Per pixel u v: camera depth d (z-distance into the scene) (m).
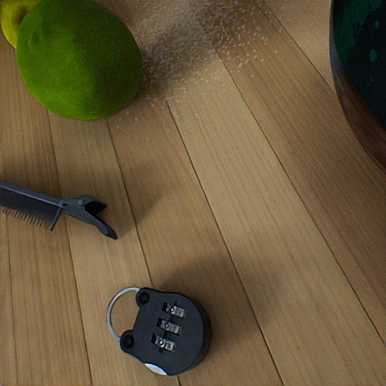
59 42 0.163
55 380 0.169
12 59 0.294
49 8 0.166
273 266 0.156
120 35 0.178
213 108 0.202
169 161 0.198
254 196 0.172
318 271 0.149
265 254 0.159
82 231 0.199
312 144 0.173
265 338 0.145
